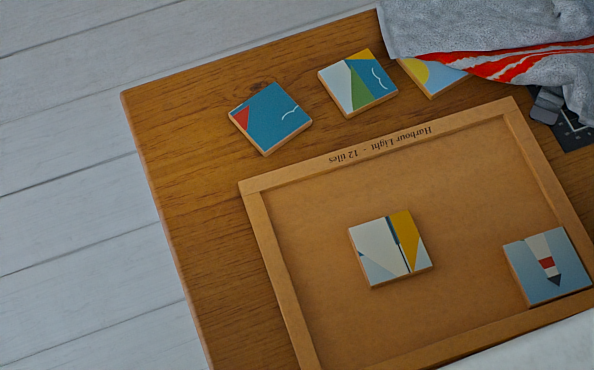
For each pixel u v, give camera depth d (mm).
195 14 1640
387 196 624
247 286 600
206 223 624
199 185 639
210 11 1642
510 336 566
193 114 668
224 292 599
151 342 1341
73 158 1502
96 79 1579
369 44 693
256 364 574
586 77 619
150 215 1445
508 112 647
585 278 580
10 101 1564
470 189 624
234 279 603
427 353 562
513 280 590
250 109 659
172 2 1656
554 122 647
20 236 1436
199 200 633
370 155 634
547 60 629
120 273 1397
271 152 647
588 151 640
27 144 1519
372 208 620
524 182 625
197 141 657
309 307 587
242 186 625
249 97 674
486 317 579
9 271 1407
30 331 1357
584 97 619
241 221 624
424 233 609
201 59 1591
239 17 1633
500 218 613
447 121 644
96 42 1619
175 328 1350
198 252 614
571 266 585
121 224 1439
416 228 603
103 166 1492
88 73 1586
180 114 669
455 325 577
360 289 592
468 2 695
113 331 1352
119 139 1517
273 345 580
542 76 632
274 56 691
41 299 1382
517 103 662
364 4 1637
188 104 673
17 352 1342
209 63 691
